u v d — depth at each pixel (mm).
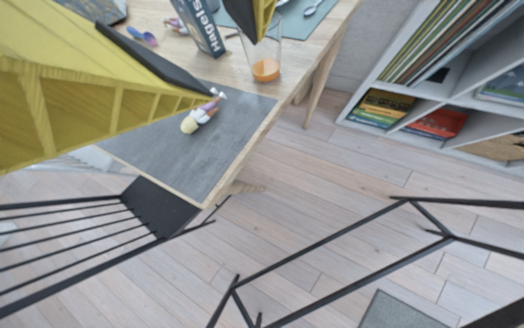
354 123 955
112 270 996
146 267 964
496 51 482
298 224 883
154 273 945
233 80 295
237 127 262
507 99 502
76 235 1116
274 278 828
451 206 784
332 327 731
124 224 1074
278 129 1076
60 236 376
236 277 819
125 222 1077
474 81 490
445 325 665
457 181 809
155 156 275
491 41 534
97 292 972
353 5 296
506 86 514
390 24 638
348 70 915
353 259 792
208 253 923
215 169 247
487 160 781
